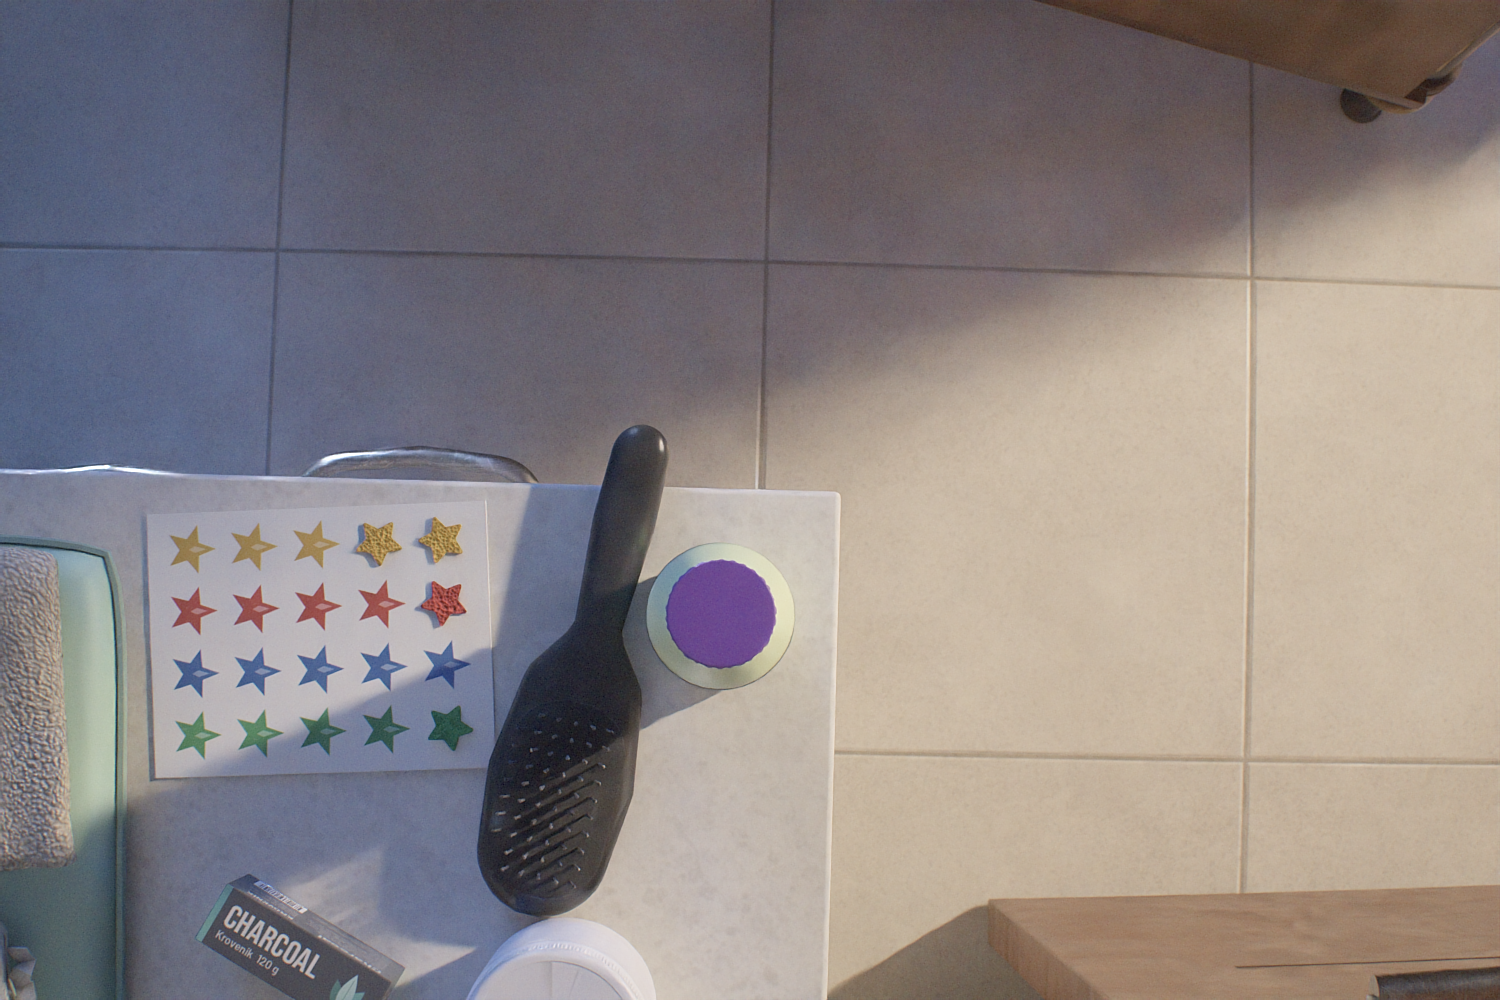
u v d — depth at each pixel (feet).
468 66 6.904
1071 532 6.811
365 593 3.907
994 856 6.746
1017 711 6.775
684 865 3.881
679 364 6.843
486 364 6.843
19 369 6.840
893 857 6.745
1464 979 3.391
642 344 6.847
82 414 6.831
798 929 3.874
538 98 6.898
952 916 6.734
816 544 3.919
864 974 6.722
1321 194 6.882
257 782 3.889
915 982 6.720
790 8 6.918
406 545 3.913
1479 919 5.842
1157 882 6.741
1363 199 6.882
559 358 6.844
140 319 6.851
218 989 3.865
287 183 6.879
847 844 6.748
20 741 3.755
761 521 3.921
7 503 3.921
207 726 3.891
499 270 6.862
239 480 3.925
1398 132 6.896
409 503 3.922
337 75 6.902
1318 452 6.829
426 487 3.924
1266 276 6.865
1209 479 6.823
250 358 6.843
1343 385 6.843
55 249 6.865
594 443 6.827
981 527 6.812
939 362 6.845
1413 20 5.657
